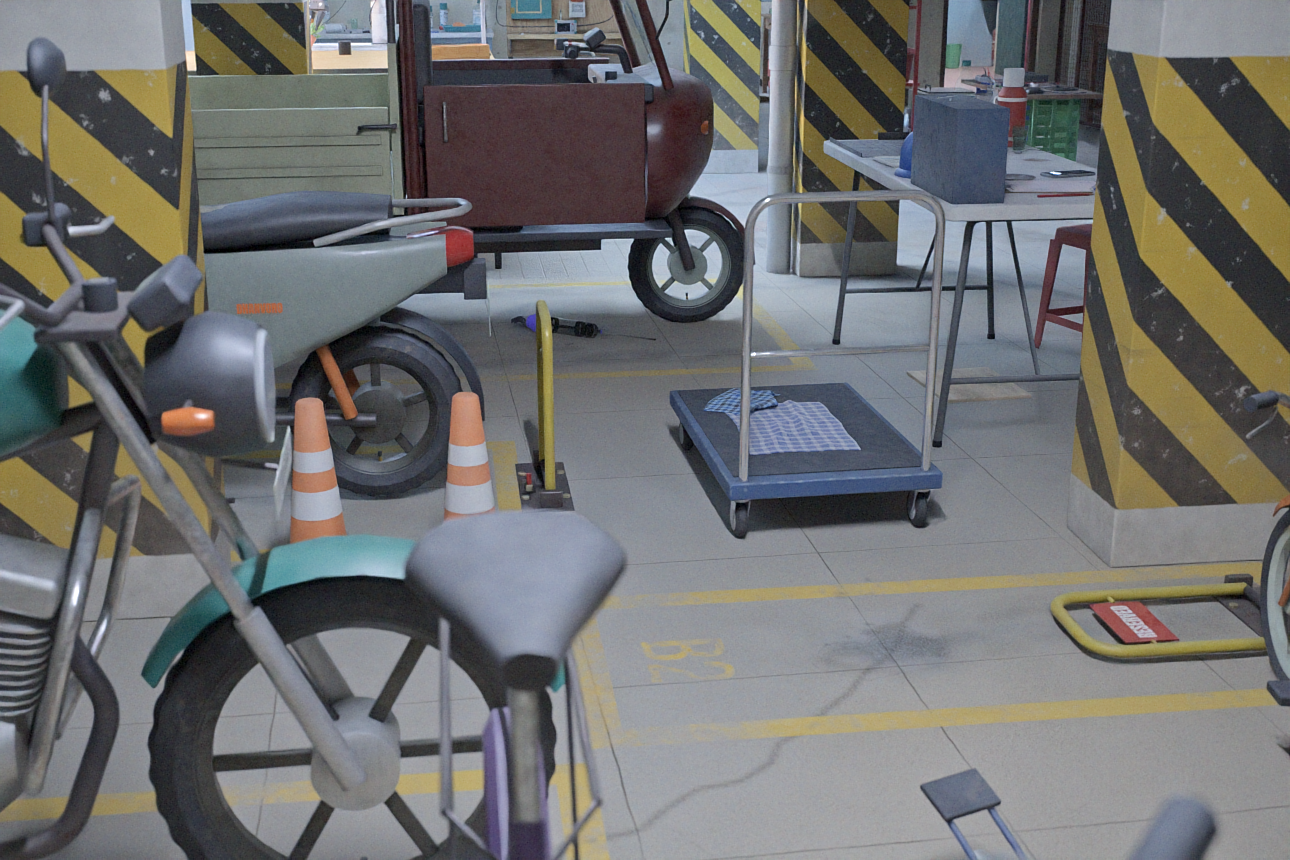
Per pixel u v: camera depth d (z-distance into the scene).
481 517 1.288
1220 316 3.579
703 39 9.737
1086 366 3.833
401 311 4.067
